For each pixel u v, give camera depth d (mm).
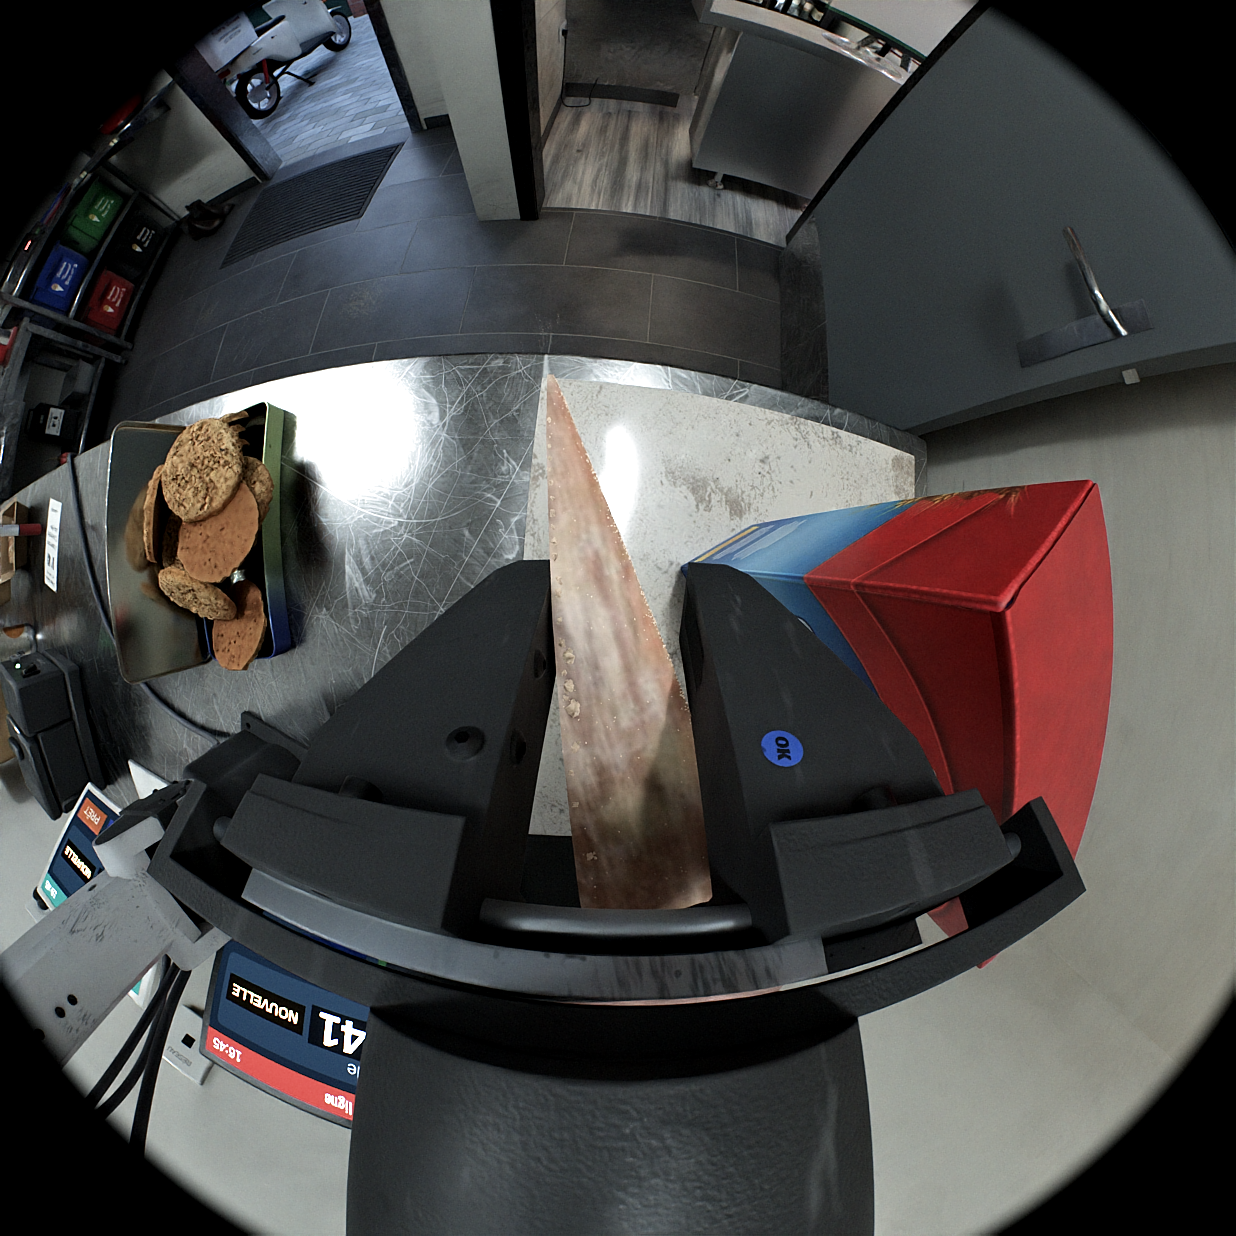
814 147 600
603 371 226
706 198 949
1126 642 249
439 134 743
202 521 155
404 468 222
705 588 89
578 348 1027
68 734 151
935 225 344
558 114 785
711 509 246
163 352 735
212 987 107
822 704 61
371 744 52
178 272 626
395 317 934
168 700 217
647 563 247
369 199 789
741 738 56
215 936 99
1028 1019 142
